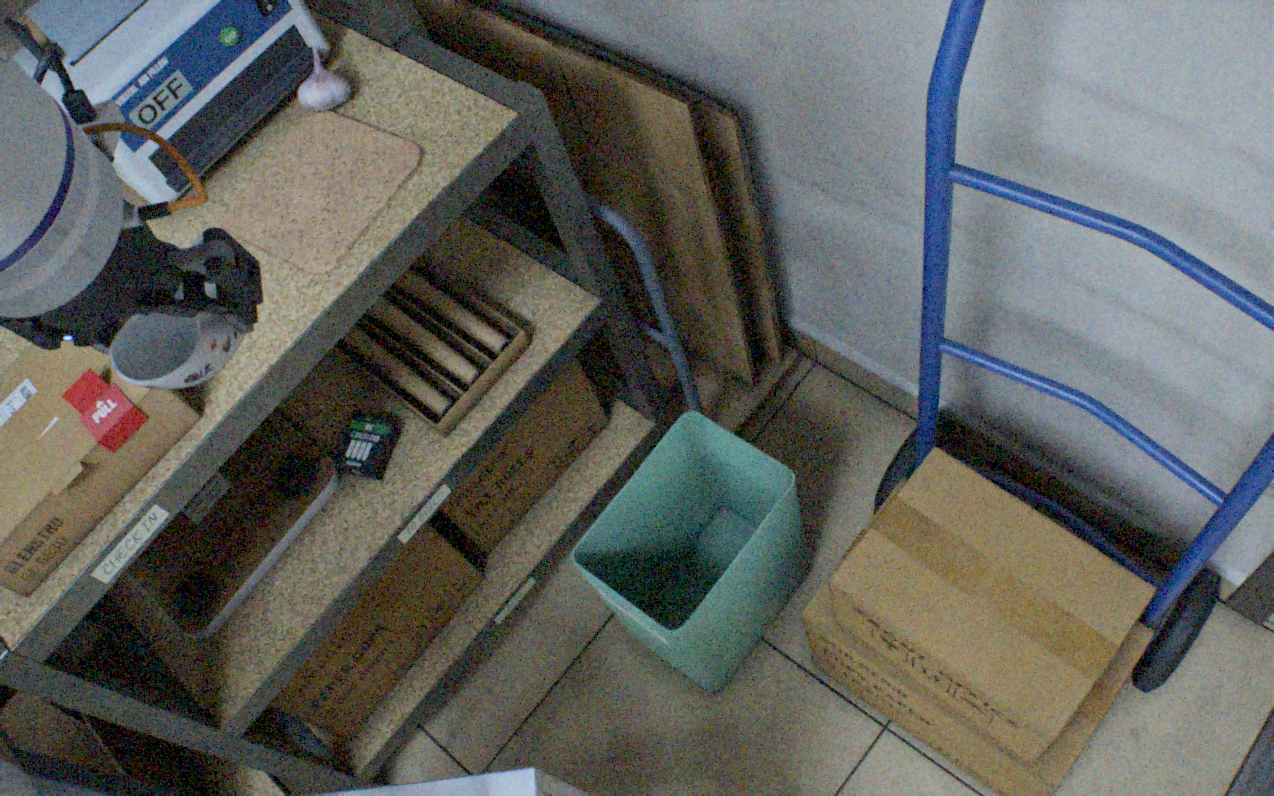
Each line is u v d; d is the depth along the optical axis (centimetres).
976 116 107.5
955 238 127.7
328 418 137.7
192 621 124.1
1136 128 93.1
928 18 100.8
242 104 111.5
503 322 137.1
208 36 103.9
